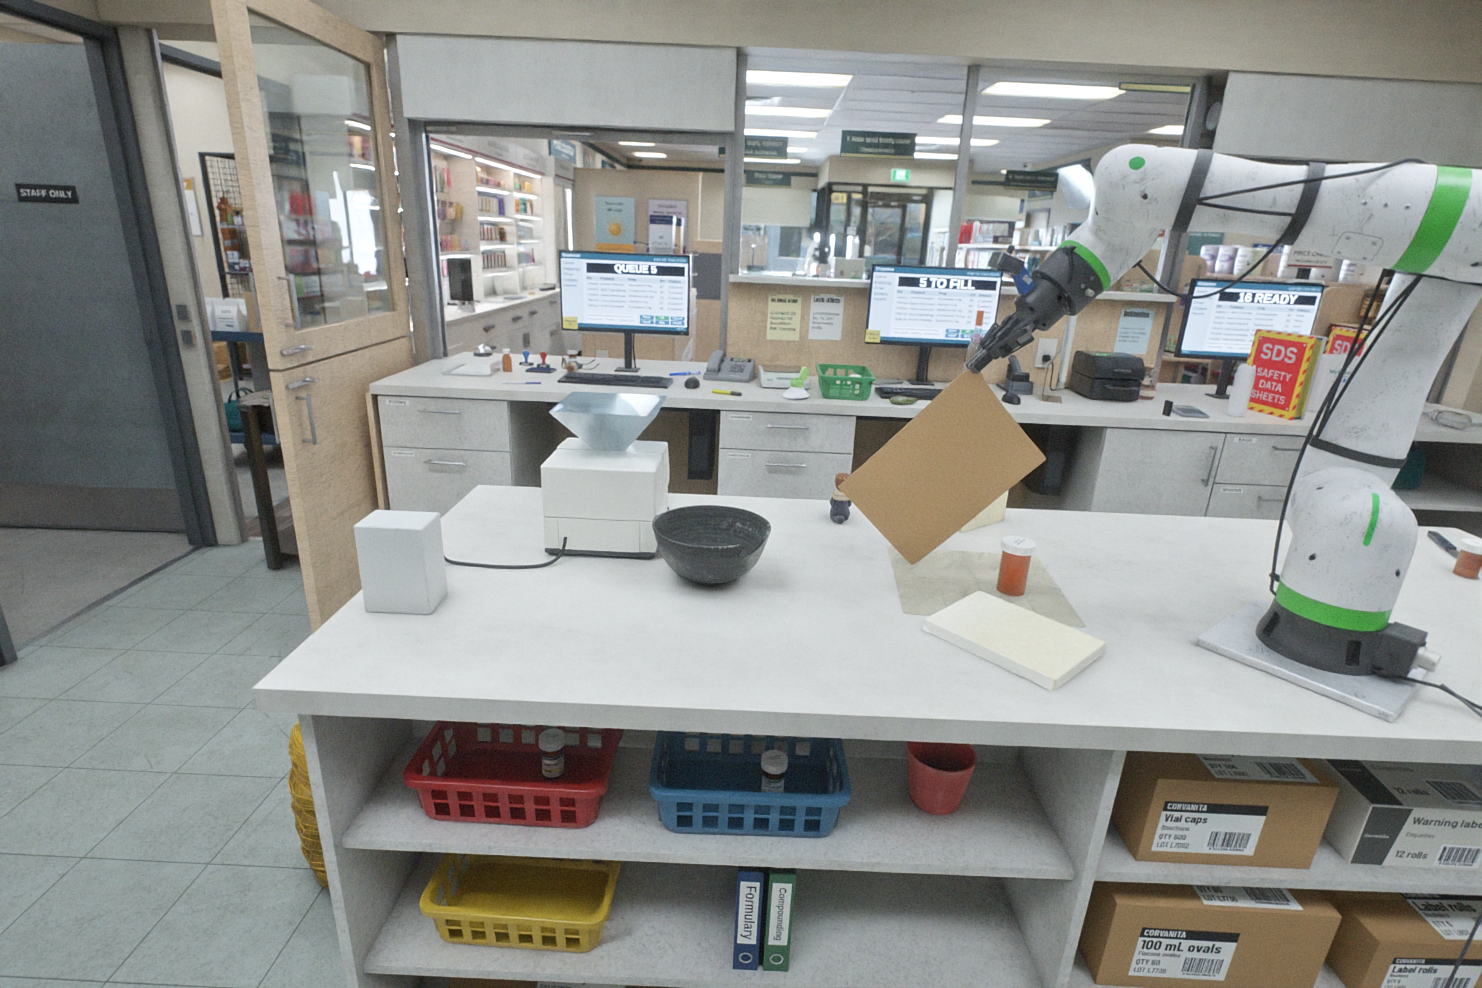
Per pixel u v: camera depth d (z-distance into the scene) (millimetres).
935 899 1338
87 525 3628
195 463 3396
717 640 1094
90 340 3345
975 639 1090
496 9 2763
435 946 1209
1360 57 2774
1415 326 1071
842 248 14389
